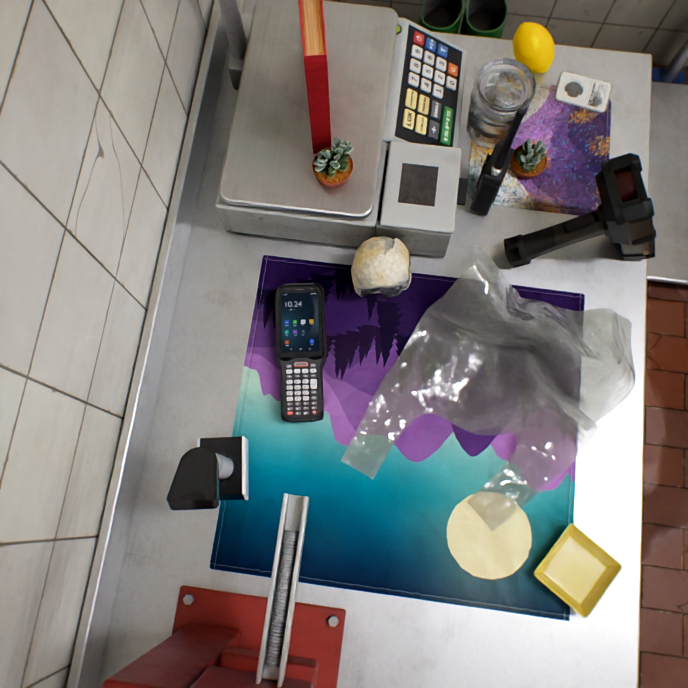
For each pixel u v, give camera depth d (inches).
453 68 41.50
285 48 39.24
